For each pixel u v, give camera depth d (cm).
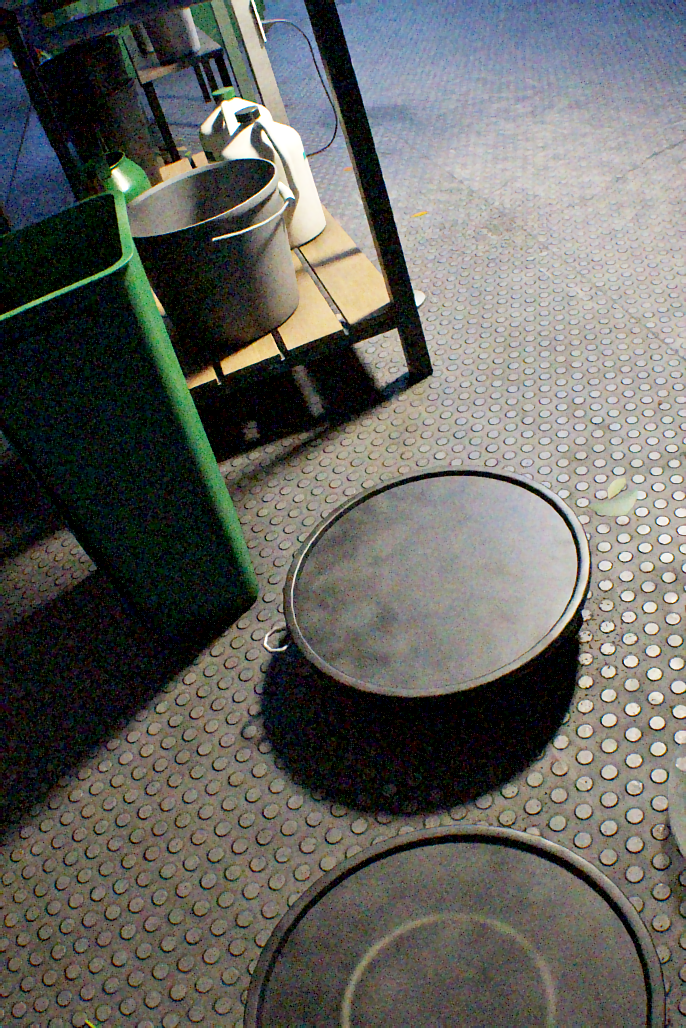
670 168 185.7
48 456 93.5
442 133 234.5
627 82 236.3
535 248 171.2
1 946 86.9
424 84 276.1
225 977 79.6
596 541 110.4
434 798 89.7
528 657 88.0
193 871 89.8
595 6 316.7
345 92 114.9
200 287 133.3
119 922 86.8
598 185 186.7
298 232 163.3
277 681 107.0
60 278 107.0
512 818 85.6
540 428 129.7
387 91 279.4
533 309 154.4
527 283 161.7
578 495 117.3
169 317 143.8
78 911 88.7
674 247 159.2
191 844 92.4
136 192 172.8
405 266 133.8
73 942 85.9
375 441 137.5
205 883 88.4
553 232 174.6
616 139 204.7
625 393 130.7
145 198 143.6
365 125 118.5
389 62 309.6
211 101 331.0
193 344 144.5
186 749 102.5
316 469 136.0
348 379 152.2
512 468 124.8
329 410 146.9
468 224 186.4
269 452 142.5
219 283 133.1
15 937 87.5
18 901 91.1
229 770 98.8
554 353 142.9
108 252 106.9
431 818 88.0
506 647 90.5
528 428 130.4
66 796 101.2
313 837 89.7
